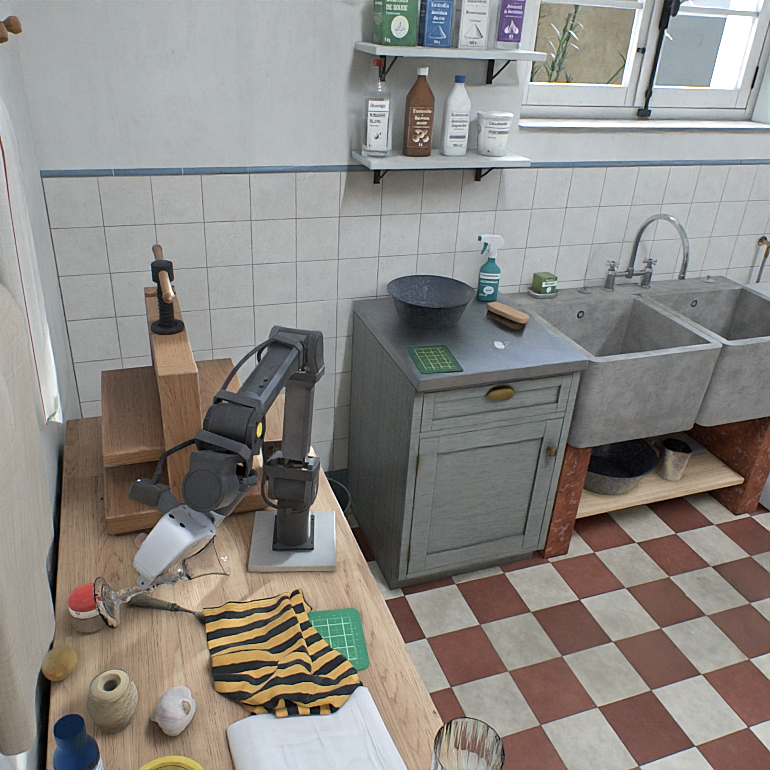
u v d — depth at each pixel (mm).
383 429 2393
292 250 2399
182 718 1003
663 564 2729
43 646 786
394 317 2426
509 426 2274
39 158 2017
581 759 1994
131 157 2099
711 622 2478
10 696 660
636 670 2278
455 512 2384
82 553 1338
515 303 2663
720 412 2583
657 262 2969
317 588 1293
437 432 2184
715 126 2726
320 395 2707
